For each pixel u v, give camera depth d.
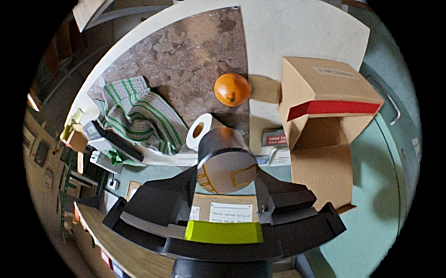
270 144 0.334
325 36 0.080
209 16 0.093
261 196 0.090
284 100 0.178
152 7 0.216
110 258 0.153
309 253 0.269
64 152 0.619
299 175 0.166
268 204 0.073
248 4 0.075
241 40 0.123
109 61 0.122
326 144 0.162
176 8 0.077
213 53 0.143
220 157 0.091
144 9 0.186
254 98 0.216
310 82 0.089
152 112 0.254
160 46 0.126
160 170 0.678
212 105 0.240
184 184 0.085
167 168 0.676
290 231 0.052
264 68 0.158
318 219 0.053
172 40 0.121
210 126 0.217
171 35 0.113
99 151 0.463
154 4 0.365
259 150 0.409
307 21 0.073
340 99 0.075
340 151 0.148
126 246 0.285
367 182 0.118
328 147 0.159
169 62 0.153
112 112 0.209
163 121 0.288
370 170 0.114
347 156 0.140
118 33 0.478
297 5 0.057
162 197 0.067
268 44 0.122
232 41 0.125
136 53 0.127
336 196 0.132
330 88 0.079
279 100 0.210
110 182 0.633
